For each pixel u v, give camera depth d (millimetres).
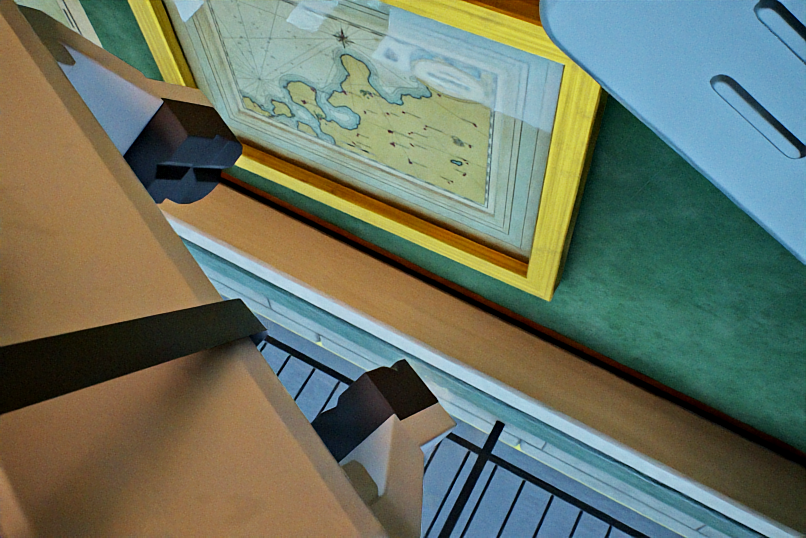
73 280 80
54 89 101
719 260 496
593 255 562
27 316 73
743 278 498
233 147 151
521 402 694
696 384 639
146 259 90
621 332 632
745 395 614
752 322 532
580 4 223
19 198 83
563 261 575
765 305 509
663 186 466
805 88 208
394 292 730
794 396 580
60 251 81
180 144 140
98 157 97
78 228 86
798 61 203
